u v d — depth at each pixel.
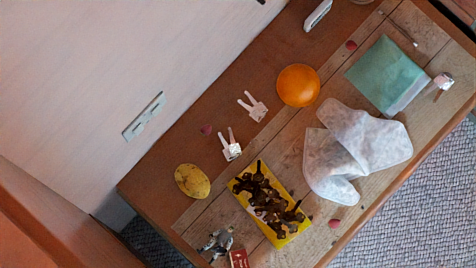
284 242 3.145
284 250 3.169
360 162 3.145
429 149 3.200
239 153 3.188
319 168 3.155
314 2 3.245
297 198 3.185
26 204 1.432
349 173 3.186
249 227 3.177
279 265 3.165
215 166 3.196
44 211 1.614
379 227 3.945
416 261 3.931
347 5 3.244
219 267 3.165
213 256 3.156
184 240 3.174
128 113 2.632
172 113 3.078
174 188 3.190
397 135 3.198
